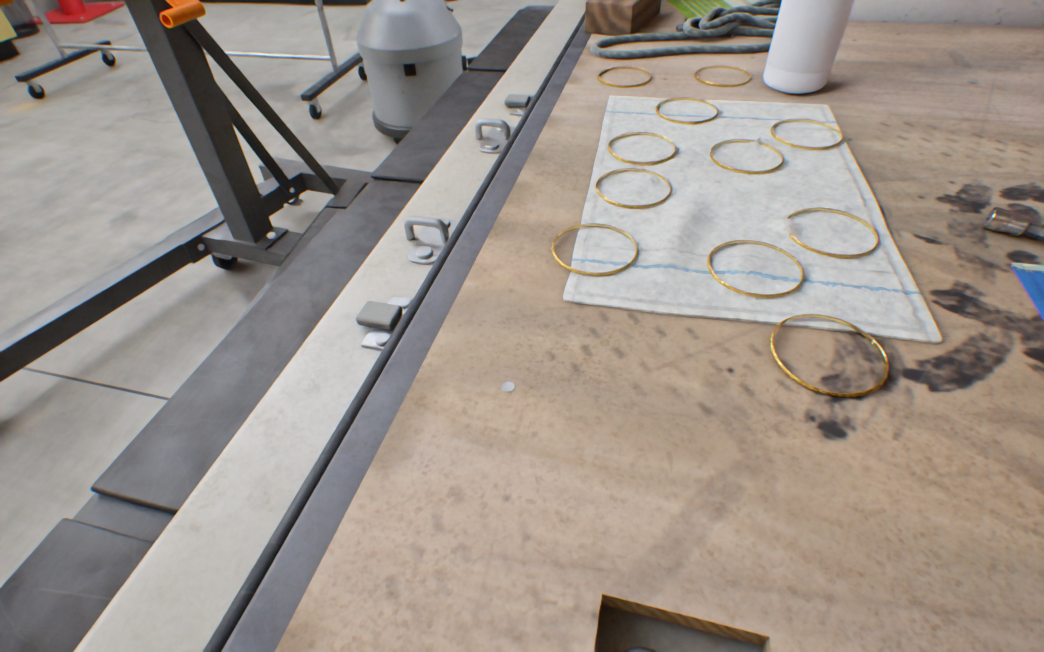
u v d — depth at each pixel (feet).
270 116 4.056
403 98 5.978
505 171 1.884
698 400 1.093
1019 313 1.228
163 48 3.361
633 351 1.196
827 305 1.263
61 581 1.099
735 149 1.822
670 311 1.271
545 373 1.161
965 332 1.193
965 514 0.901
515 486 0.974
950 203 1.553
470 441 1.046
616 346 1.209
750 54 2.483
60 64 8.340
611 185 1.691
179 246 4.344
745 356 1.171
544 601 0.833
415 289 1.588
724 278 1.345
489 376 1.162
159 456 1.305
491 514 0.938
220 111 3.754
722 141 1.847
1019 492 0.925
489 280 1.395
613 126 1.991
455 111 2.686
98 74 8.885
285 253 4.229
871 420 1.041
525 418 1.080
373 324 1.448
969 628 0.782
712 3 3.095
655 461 0.998
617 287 1.341
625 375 1.148
